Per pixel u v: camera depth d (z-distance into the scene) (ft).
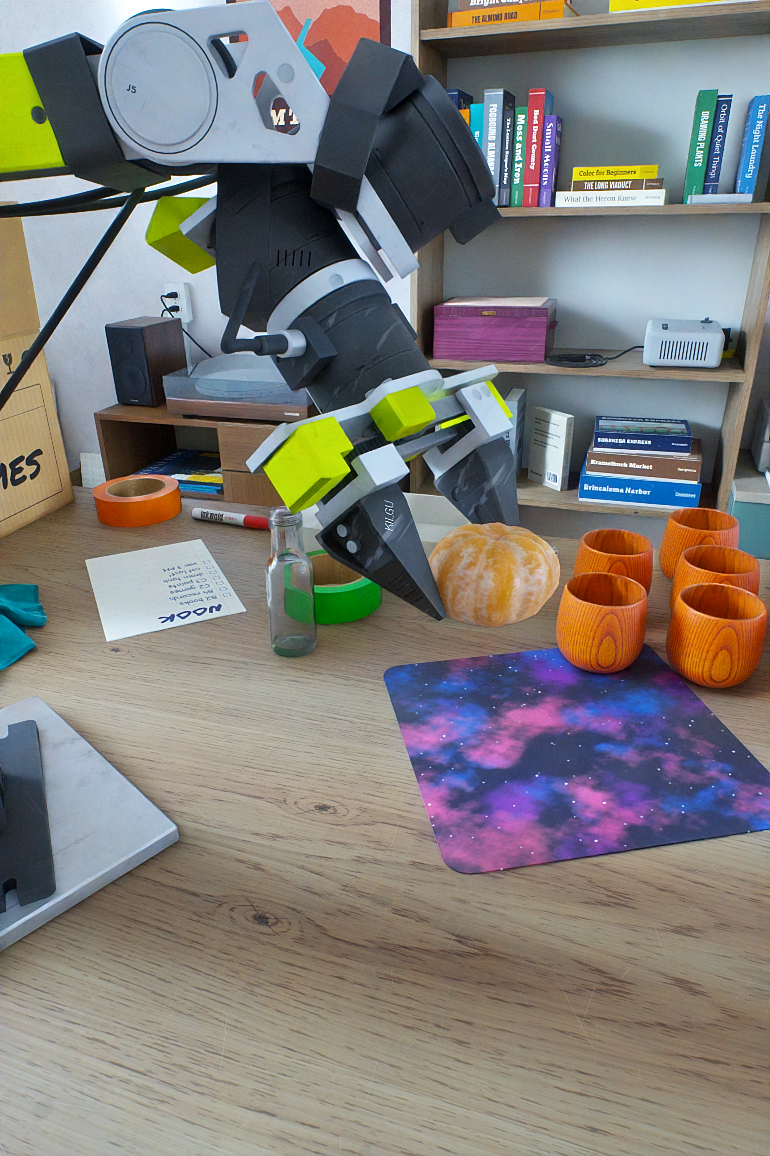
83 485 8.864
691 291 6.247
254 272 1.074
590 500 6.478
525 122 5.546
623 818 1.700
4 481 3.196
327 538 1.080
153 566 2.933
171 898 1.532
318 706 2.106
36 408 3.316
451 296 6.863
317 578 2.754
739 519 5.810
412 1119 1.155
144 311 8.013
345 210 1.050
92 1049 1.261
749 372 5.594
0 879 1.489
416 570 1.053
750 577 2.248
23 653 2.354
